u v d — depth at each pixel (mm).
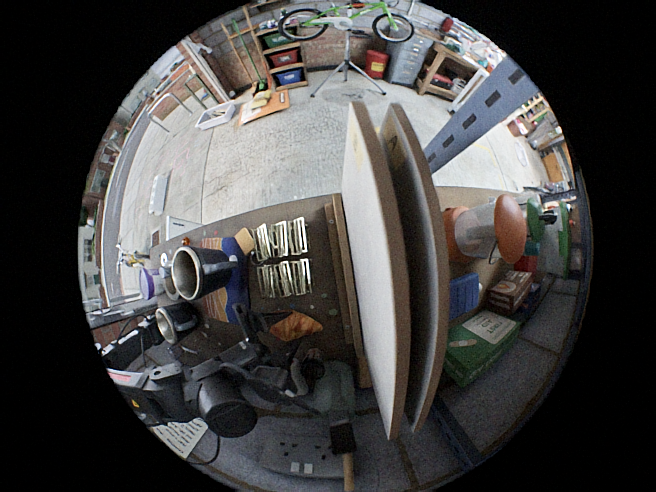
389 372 78
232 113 1168
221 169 1192
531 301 181
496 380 126
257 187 1191
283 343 289
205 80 620
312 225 289
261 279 289
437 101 1196
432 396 67
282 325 248
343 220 229
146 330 150
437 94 1197
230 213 1190
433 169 150
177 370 80
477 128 66
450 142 106
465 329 255
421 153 68
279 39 444
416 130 1194
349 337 277
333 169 1192
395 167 91
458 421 96
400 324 67
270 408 219
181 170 1192
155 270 260
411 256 94
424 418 67
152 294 227
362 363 260
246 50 484
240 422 70
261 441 116
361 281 165
